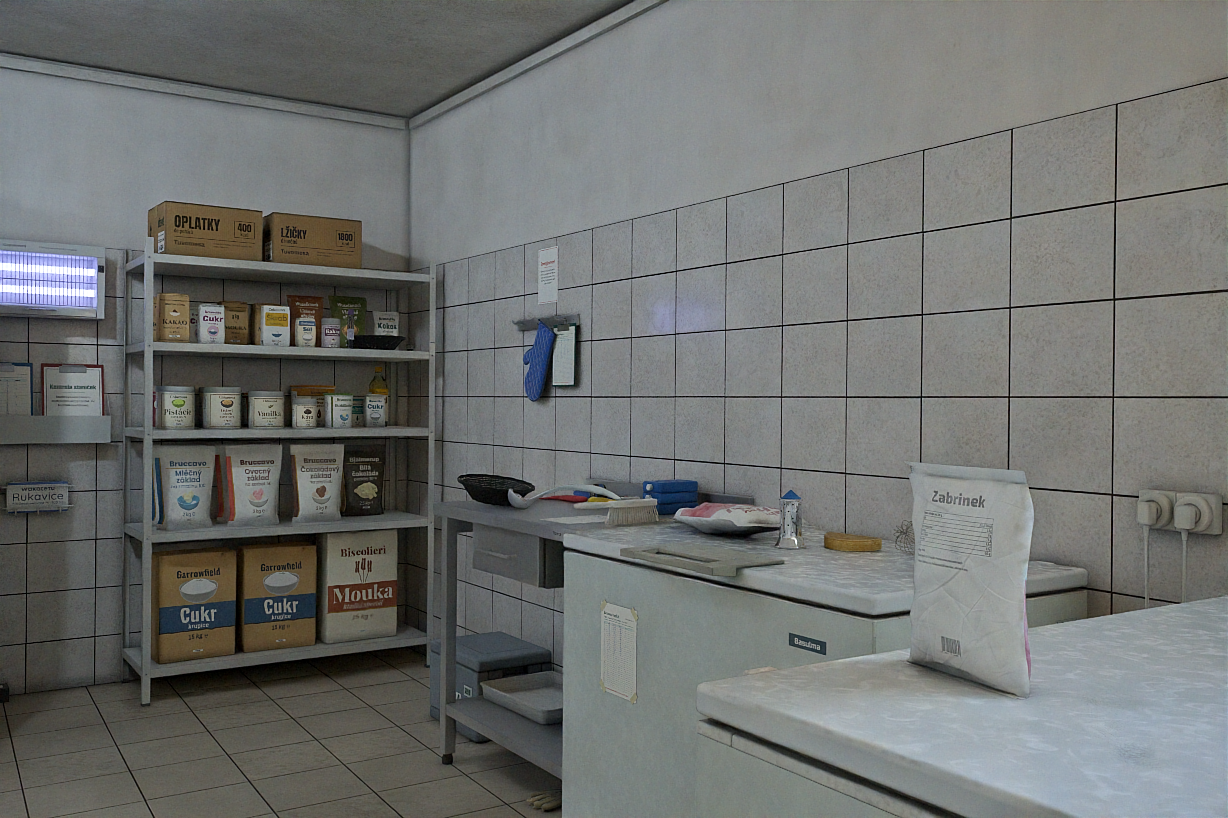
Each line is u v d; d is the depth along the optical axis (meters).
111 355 4.594
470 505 3.512
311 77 4.657
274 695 4.425
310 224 4.676
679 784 2.386
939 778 0.978
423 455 5.154
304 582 4.671
